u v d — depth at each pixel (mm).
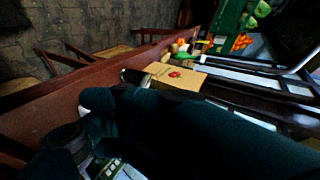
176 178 55
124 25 1306
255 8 1431
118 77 387
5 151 199
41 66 850
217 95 1159
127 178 3863
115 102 90
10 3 618
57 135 76
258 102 1084
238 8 1518
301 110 959
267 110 995
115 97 88
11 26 654
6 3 607
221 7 1626
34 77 820
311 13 2062
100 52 1172
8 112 193
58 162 60
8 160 203
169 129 51
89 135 92
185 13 2114
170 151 68
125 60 378
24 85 660
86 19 956
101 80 331
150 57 505
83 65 475
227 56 2072
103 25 1101
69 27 884
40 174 52
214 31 1826
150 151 81
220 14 1672
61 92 251
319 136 780
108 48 1267
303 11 2384
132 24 1399
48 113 249
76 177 63
